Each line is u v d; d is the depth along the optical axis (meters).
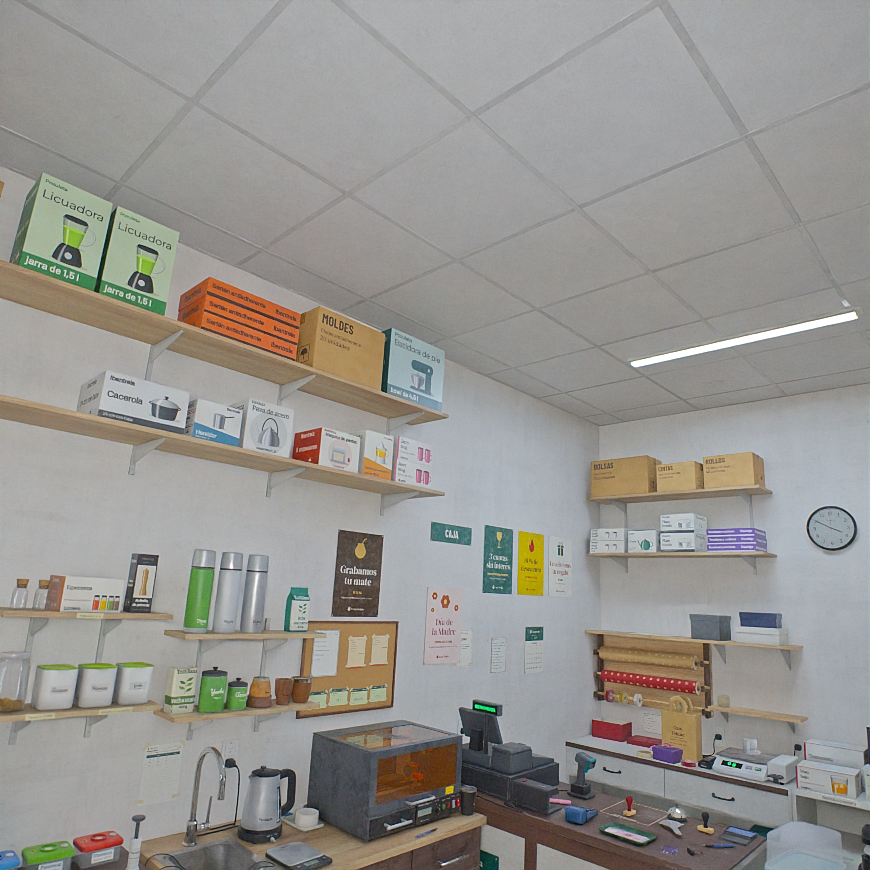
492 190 2.191
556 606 4.328
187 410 2.337
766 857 2.400
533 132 1.900
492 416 4.077
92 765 2.131
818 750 3.419
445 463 3.684
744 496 4.070
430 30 1.562
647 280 2.747
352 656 2.997
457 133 1.923
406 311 3.194
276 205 2.343
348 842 2.329
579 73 1.669
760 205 2.179
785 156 1.929
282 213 2.393
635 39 1.552
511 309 3.106
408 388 3.120
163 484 2.453
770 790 3.297
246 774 2.538
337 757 2.521
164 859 2.074
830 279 2.633
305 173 2.150
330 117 1.882
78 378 2.272
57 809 2.034
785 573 3.918
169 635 2.327
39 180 2.004
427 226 2.433
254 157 2.079
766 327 3.127
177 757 2.345
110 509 2.295
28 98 1.842
